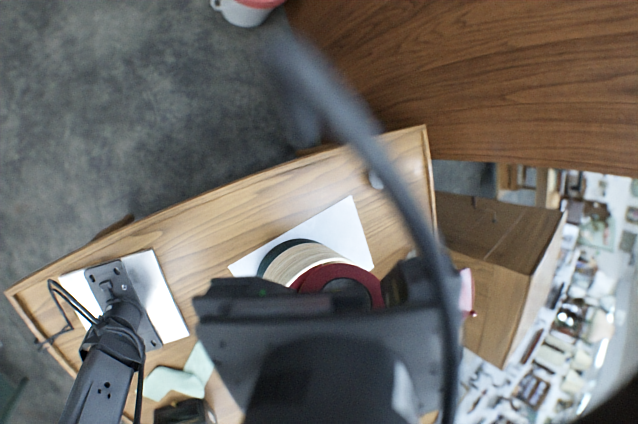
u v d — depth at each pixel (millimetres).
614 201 4492
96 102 707
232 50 940
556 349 2080
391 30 604
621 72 198
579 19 216
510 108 436
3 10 324
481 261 687
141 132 843
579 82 277
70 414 115
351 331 75
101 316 241
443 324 57
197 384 419
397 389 61
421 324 73
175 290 378
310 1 816
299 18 934
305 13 883
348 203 520
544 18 270
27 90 512
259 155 1134
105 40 644
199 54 874
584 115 296
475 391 2115
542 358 4581
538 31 296
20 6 364
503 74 412
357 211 539
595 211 4033
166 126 892
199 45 862
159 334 363
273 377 65
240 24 905
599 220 3980
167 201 966
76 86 638
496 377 2153
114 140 790
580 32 227
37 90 540
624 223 4311
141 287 336
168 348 387
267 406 55
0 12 319
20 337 626
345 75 880
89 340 192
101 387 161
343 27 755
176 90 872
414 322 73
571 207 4337
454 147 624
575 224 3812
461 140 594
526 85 379
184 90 889
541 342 2258
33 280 232
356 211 537
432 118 646
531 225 750
